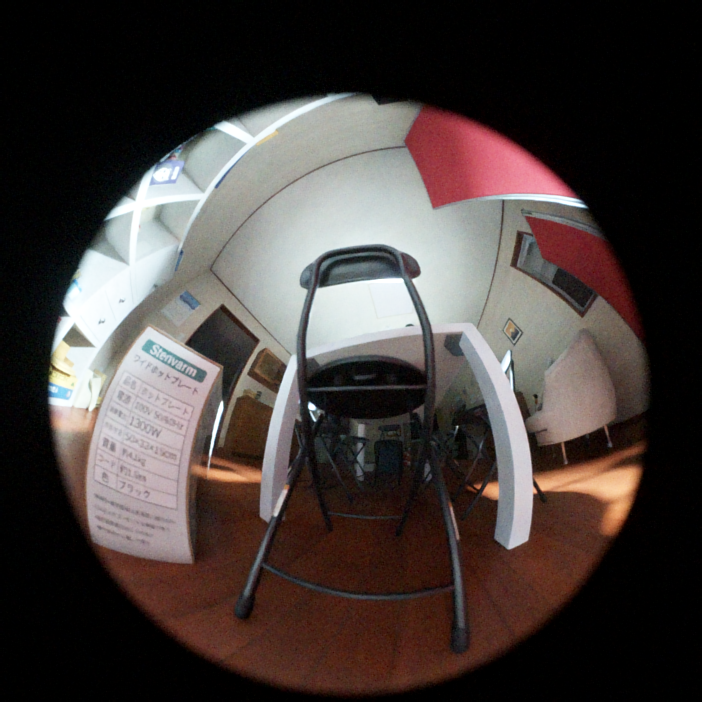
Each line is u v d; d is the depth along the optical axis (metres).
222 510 0.201
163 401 0.076
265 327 2.104
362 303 1.746
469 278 0.946
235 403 1.518
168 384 0.086
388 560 0.149
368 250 0.166
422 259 0.967
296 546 0.182
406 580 0.080
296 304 1.741
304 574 0.098
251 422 1.472
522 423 0.142
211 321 1.631
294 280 1.355
